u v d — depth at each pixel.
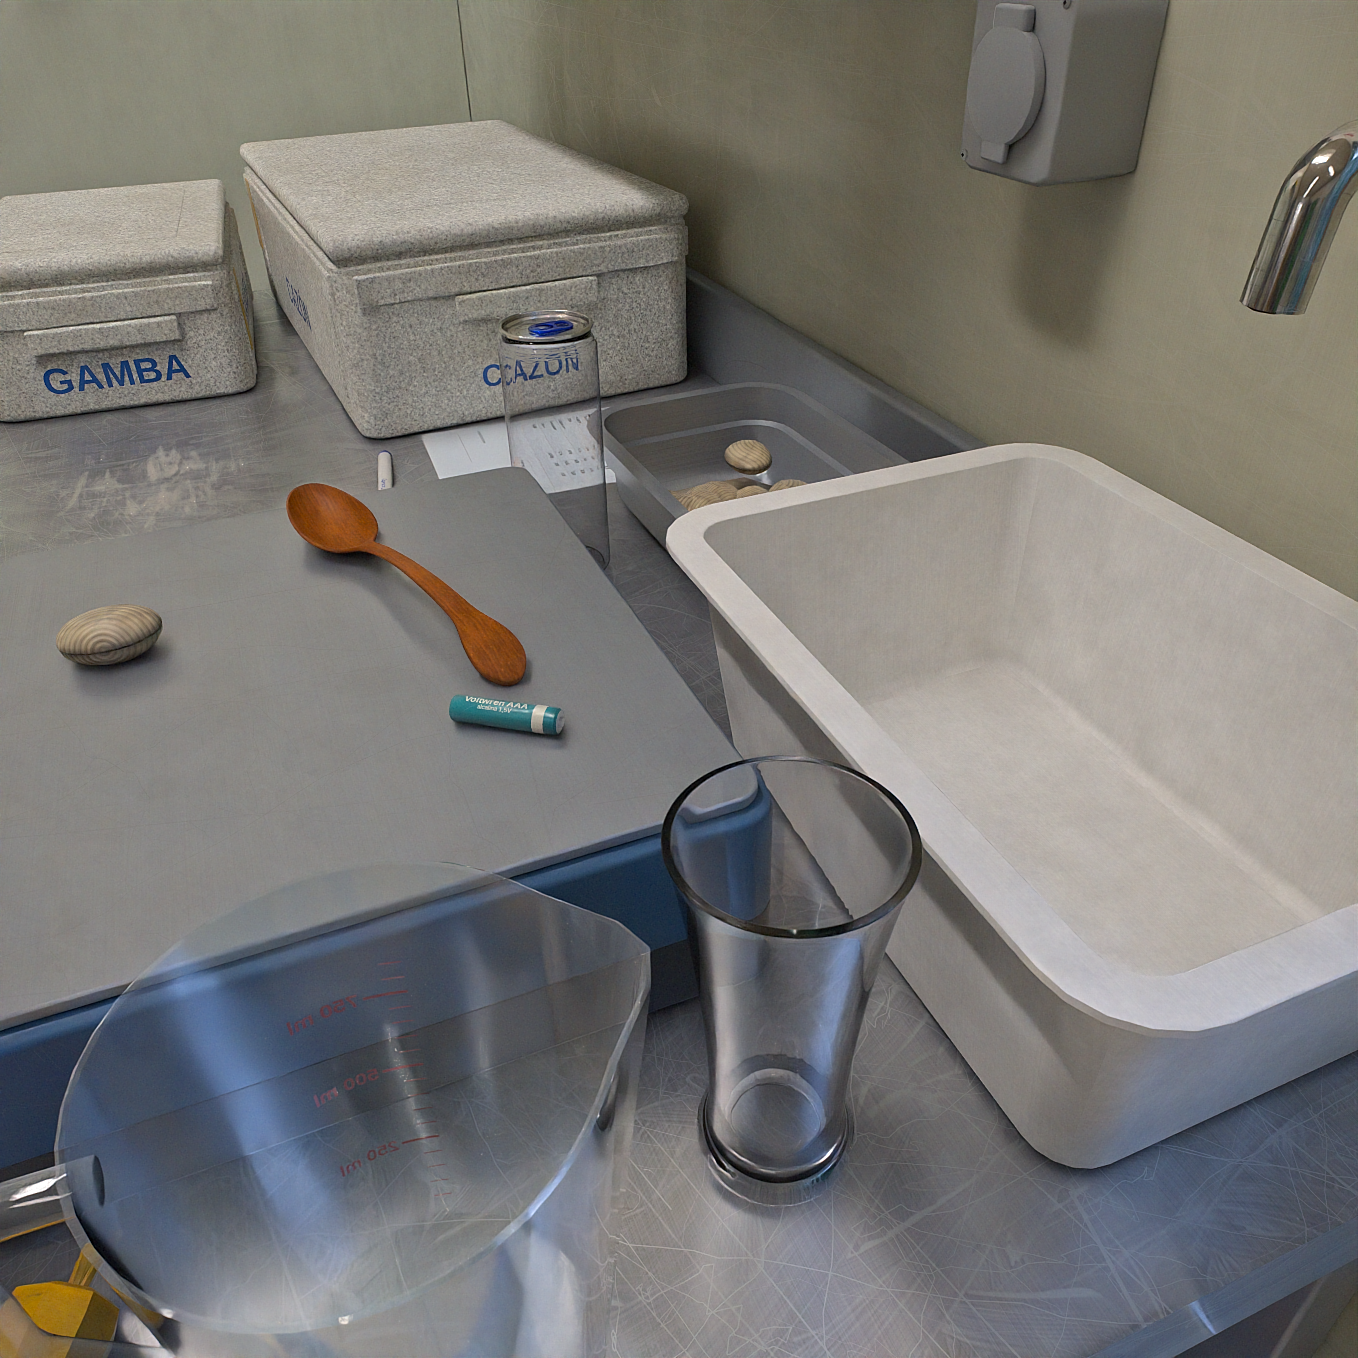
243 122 1.561
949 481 0.542
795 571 0.530
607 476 0.828
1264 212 0.463
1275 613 0.447
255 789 0.391
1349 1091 0.387
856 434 0.719
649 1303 0.334
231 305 0.956
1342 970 0.283
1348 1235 0.359
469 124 1.239
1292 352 0.467
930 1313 0.329
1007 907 0.303
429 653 0.461
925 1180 0.364
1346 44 0.415
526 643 0.466
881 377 0.771
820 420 0.753
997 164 0.534
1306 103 0.435
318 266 0.849
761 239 0.889
